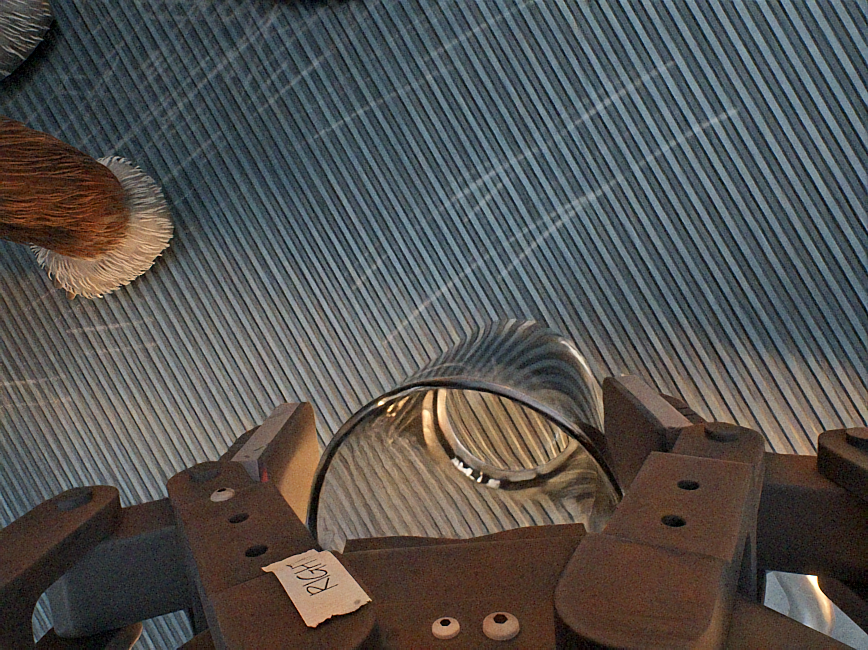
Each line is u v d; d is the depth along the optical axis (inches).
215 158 10.23
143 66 10.34
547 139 9.01
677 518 2.59
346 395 10.17
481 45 9.08
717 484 2.83
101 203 8.31
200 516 2.98
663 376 9.01
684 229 8.73
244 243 10.28
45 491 11.76
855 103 8.11
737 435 3.79
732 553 2.29
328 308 10.07
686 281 8.80
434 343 9.73
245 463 4.28
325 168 9.82
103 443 11.35
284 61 9.78
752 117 8.39
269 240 10.18
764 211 8.48
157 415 11.03
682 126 8.59
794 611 10.00
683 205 8.70
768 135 8.37
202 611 3.08
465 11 9.08
